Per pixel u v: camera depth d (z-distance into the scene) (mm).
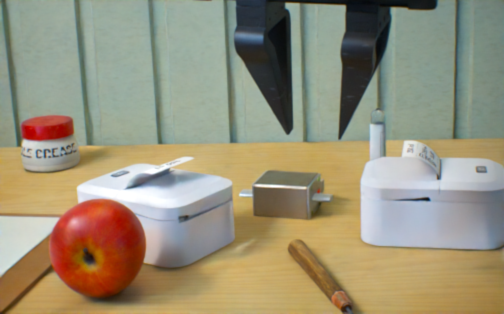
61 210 787
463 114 987
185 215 643
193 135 1012
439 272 617
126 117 1014
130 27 986
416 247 665
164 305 582
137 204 644
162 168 661
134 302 589
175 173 704
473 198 644
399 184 657
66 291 611
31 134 902
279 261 649
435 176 667
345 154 933
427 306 565
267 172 774
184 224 639
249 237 700
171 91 1001
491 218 646
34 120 926
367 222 671
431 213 653
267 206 743
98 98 1018
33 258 665
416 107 982
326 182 837
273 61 534
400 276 613
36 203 810
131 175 703
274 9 534
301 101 992
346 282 607
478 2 947
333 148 959
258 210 747
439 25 957
